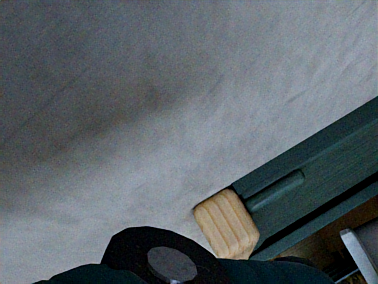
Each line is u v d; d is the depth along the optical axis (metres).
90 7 0.122
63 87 0.149
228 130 0.285
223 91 0.224
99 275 0.112
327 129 0.442
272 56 0.218
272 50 0.212
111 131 0.197
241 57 0.201
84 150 0.200
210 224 0.437
